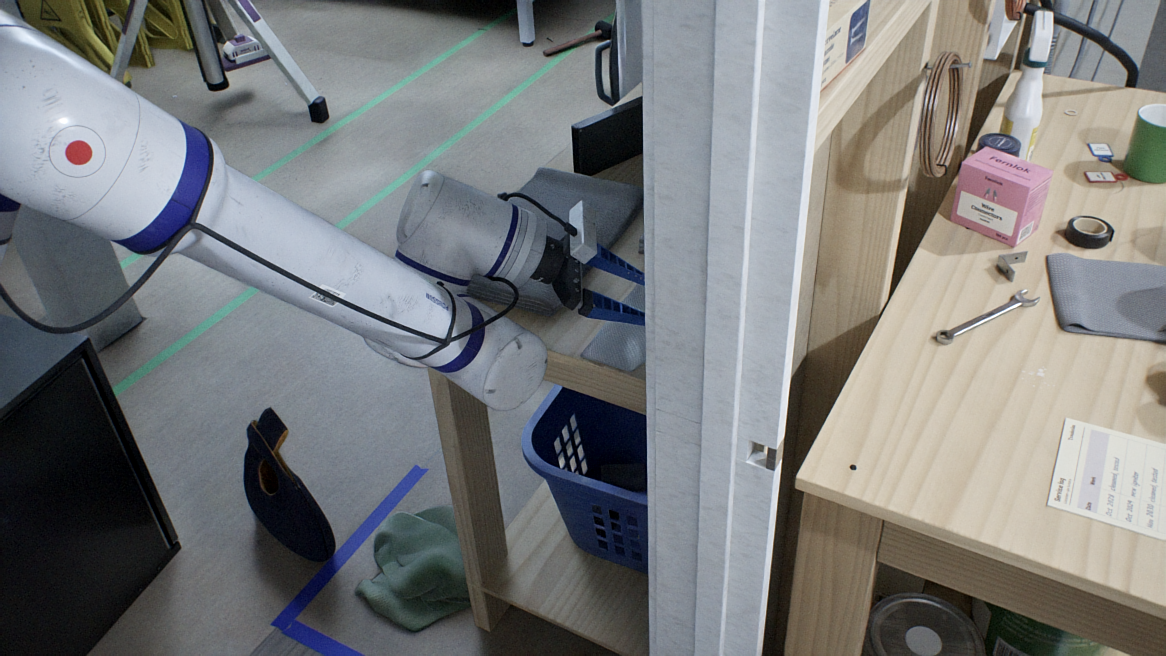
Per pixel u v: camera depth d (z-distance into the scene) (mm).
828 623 1214
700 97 730
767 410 871
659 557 1072
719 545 993
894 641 1389
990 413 1131
